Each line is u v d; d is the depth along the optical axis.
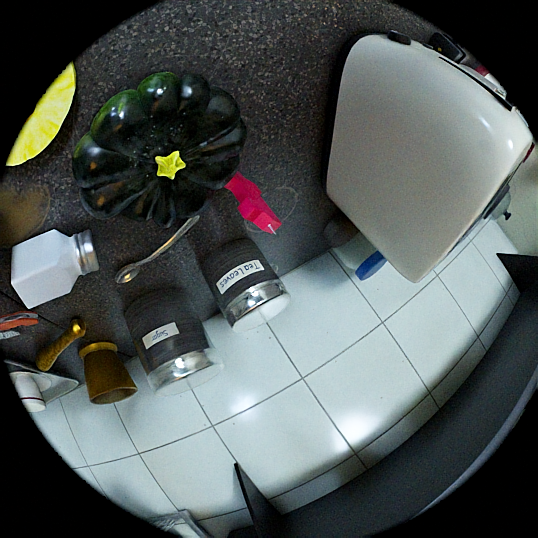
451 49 0.174
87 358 0.332
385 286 0.553
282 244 0.454
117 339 0.391
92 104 0.121
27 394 0.231
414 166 0.194
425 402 0.428
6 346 0.202
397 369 0.469
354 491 0.306
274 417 0.438
